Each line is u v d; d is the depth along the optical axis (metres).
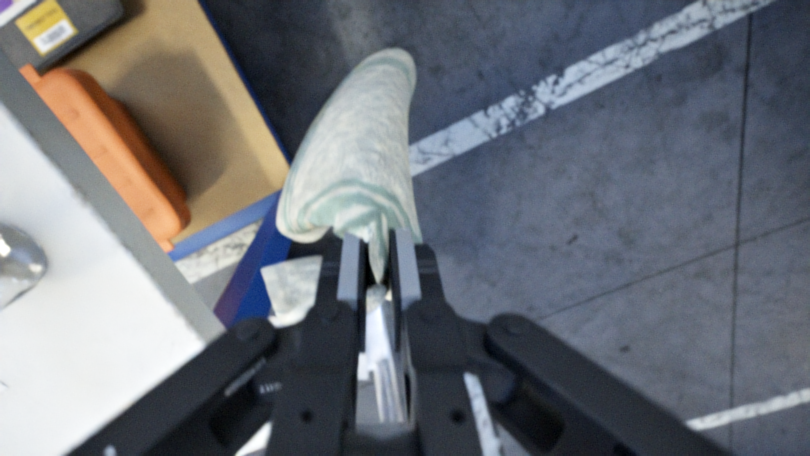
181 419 0.070
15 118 0.167
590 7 0.842
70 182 0.181
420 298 0.092
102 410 0.253
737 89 0.934
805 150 1.012
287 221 0.206
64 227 0.190
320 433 0.060
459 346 0.079
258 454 0.506
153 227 0.682
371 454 0.063
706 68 0.909
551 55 0.885
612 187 1.046
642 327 1.291
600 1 0.838
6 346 0.225
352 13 0.835
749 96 0.943
